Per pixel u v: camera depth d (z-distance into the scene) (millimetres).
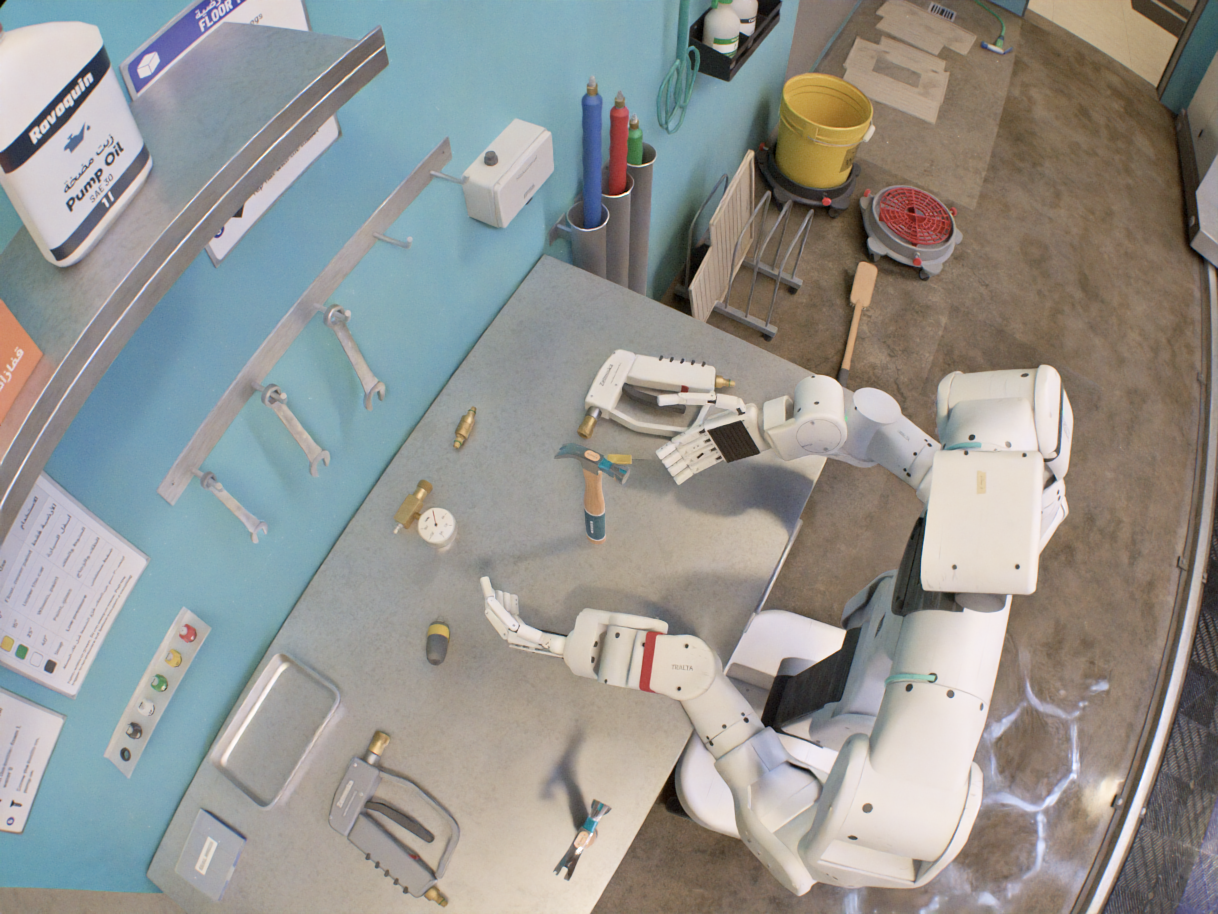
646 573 1284
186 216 448
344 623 1242
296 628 1236
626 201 1548
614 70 1444
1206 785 1864
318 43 545
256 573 1123
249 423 961
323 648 1223
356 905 1050
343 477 1255
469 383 1427
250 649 1190
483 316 1467
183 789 1120
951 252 2599
